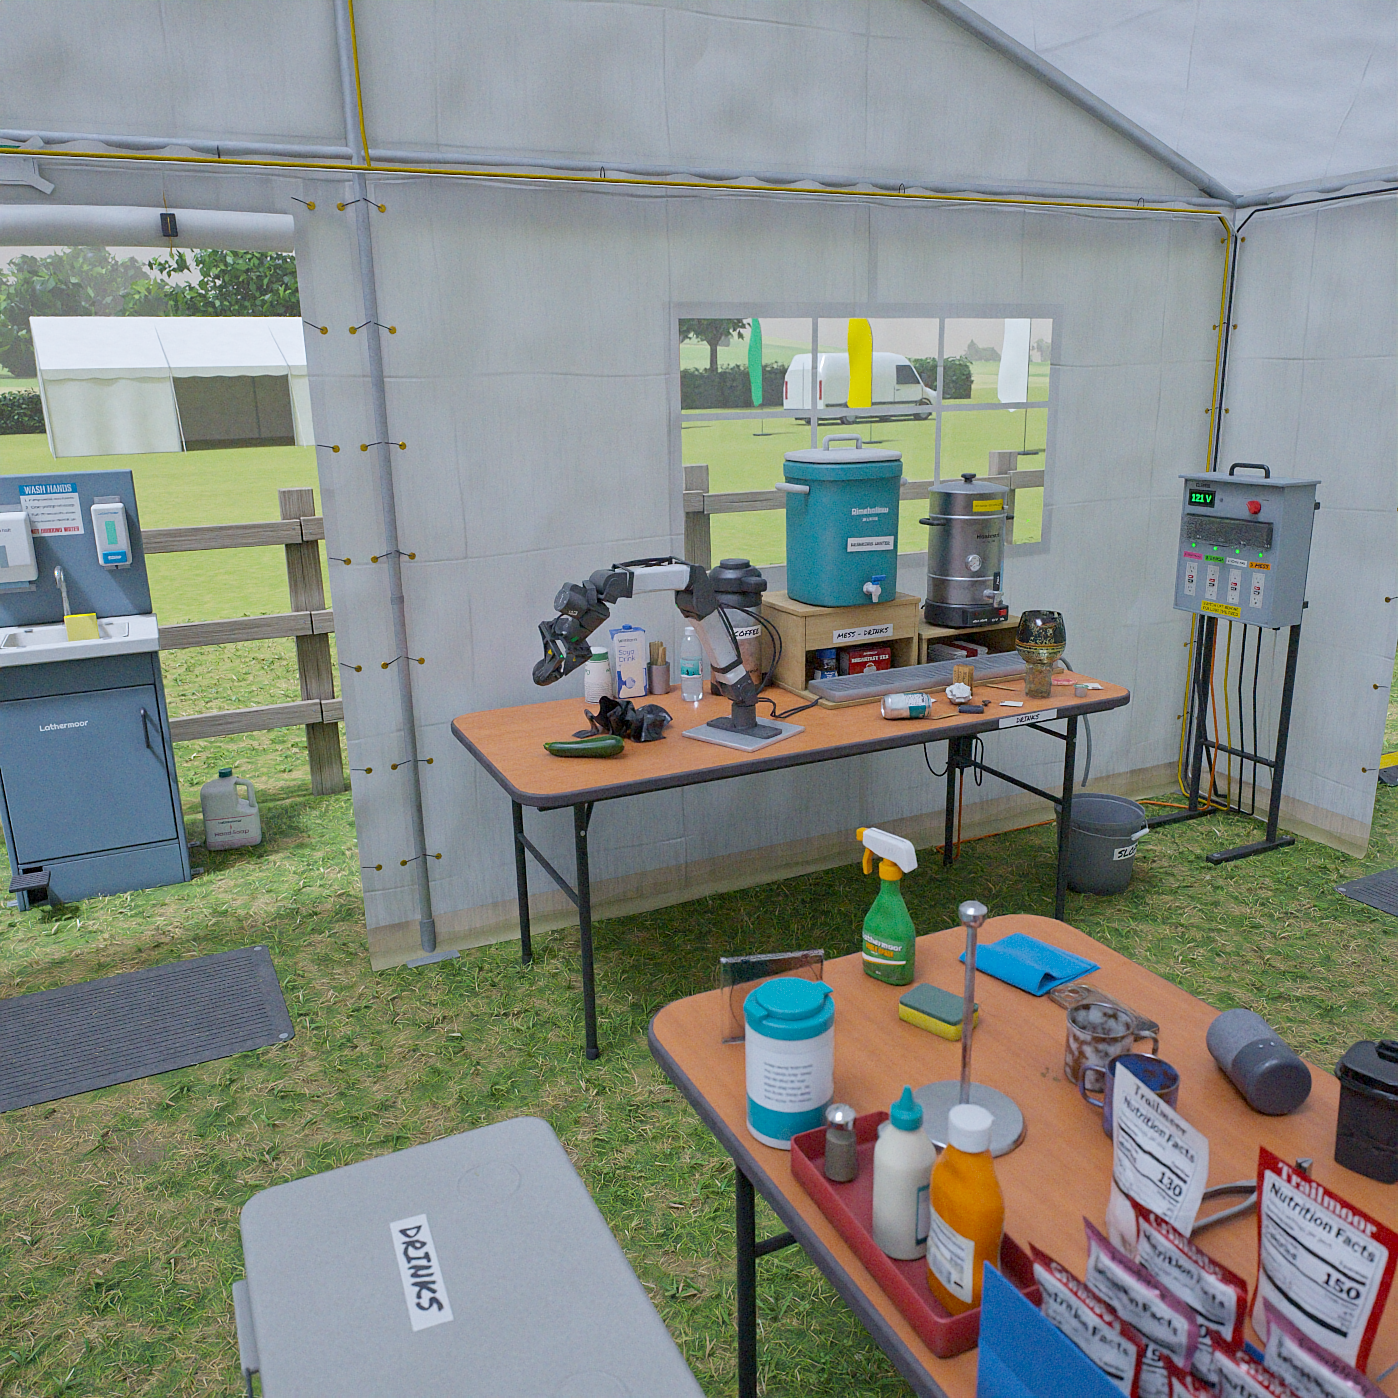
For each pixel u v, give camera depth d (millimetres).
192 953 3431
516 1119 1502
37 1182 2469
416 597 3164
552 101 3048
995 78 3586
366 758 3209
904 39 3431
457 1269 1249
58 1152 2560
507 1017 3075
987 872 3898
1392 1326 1094
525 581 3286
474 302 3046
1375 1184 1285
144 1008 3147
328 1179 1395
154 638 3711
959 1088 1456
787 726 2978
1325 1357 872
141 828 3855
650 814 3635
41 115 2594
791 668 3323
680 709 3195
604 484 3316
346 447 2994
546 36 3004
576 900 2811
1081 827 3645
